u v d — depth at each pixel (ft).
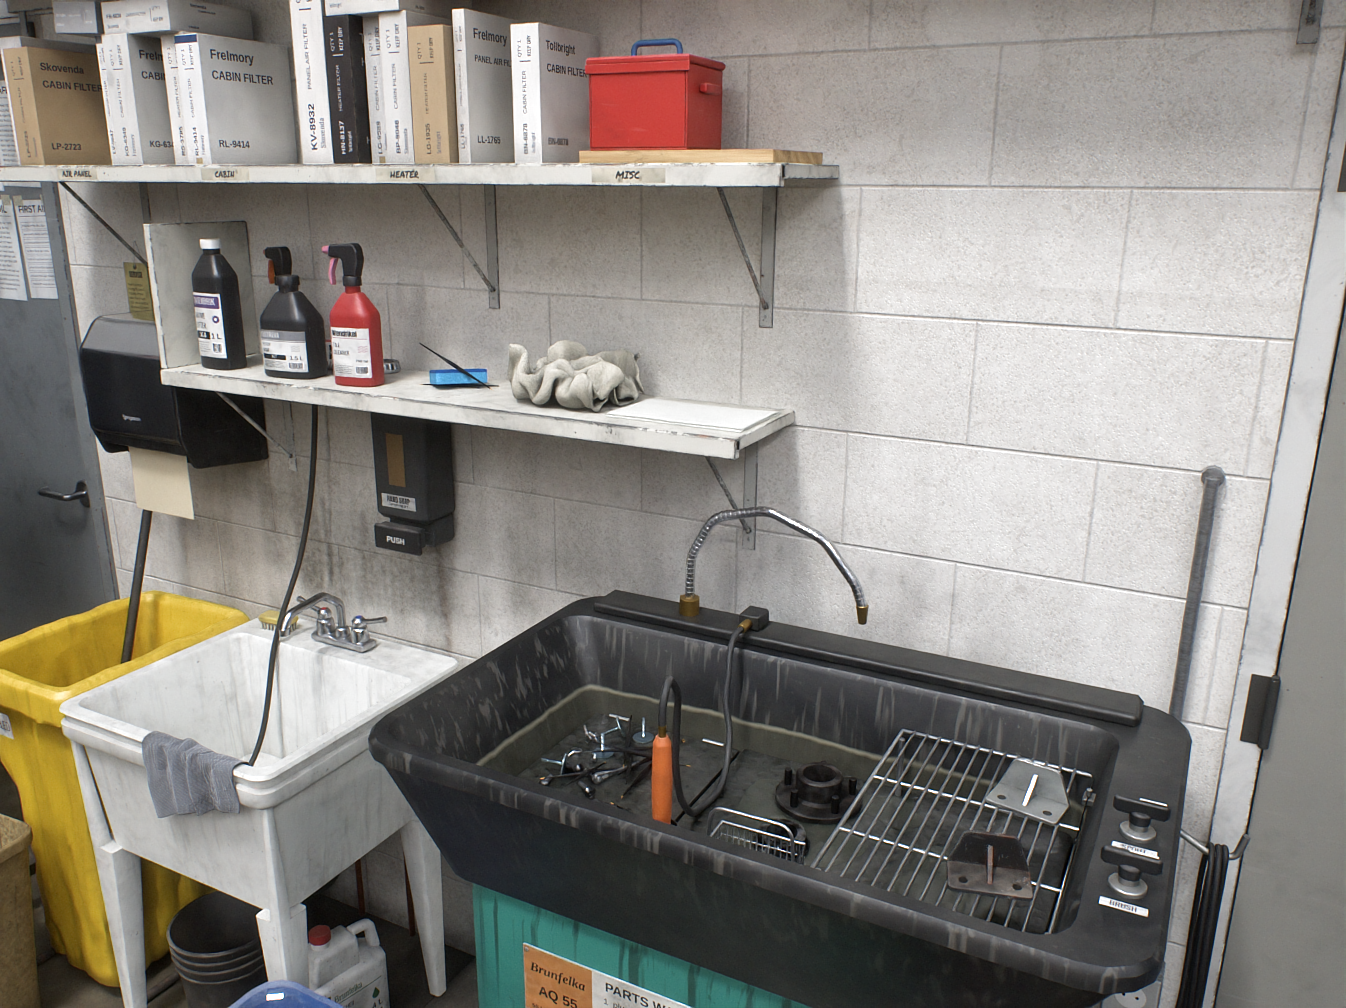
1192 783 5.676
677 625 6.266
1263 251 4.916
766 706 5.987
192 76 6.699
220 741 8.179
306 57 6.257
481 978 5.554
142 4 6.765
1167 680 5.602
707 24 5.864
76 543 10.029
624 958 4.970
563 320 6.780
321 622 8.026
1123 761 4.877
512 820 4.762
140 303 8.582
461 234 6.979
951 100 5.379
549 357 6.474
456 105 5.902
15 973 7.645
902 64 5.444
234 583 8.946
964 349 5.660
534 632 6.236
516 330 6.967
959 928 3.791
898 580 6.165
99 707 7.270
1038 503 5.683
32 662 8.133
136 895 7.568
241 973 7.724
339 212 7.410
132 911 7.565
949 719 5.508
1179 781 4.716
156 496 8.180
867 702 5.703
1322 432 4.960
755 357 6.230
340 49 6.116
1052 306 5.402
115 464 9.291
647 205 6.307
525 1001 5.347
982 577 5.928
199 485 8.838
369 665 7.698
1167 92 4.934
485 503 7.458
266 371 7.139
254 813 6.456
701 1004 4.814
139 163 7.109
